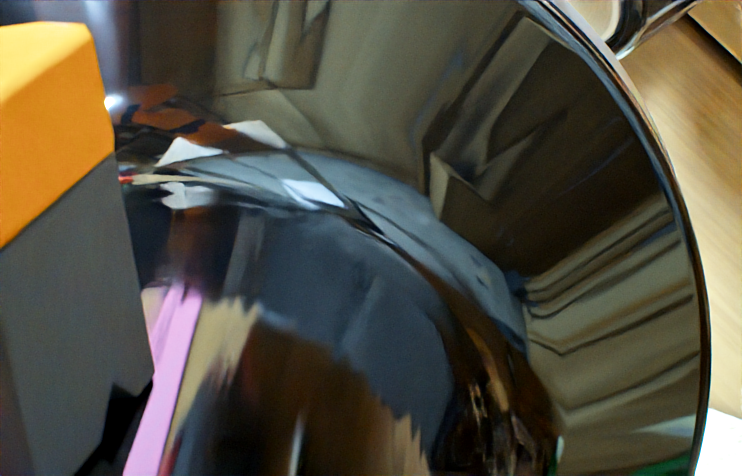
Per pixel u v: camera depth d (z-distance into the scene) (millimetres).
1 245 77
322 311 104
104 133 88
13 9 124
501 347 121
